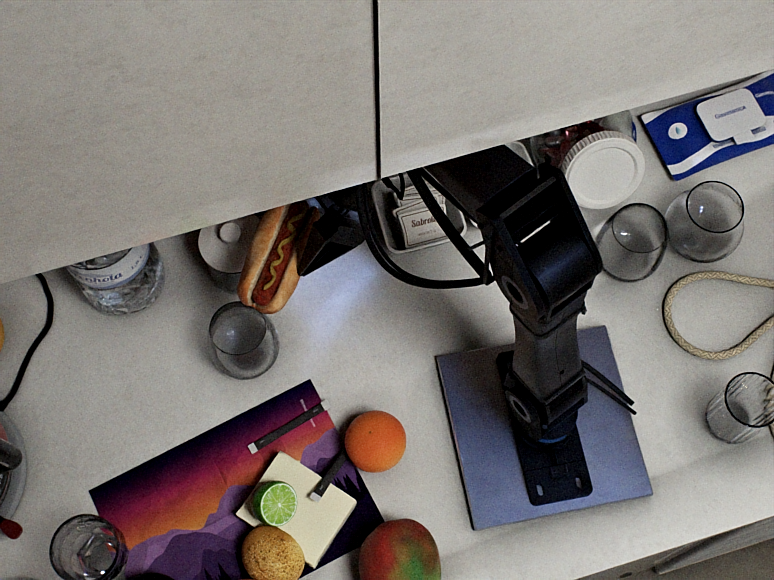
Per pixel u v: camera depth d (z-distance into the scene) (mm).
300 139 762
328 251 1216
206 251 1345
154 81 648
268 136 745
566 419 1278
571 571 1294
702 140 1458
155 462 1343
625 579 2145
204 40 626
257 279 1211
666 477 1333
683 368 1381
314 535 1284
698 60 833
